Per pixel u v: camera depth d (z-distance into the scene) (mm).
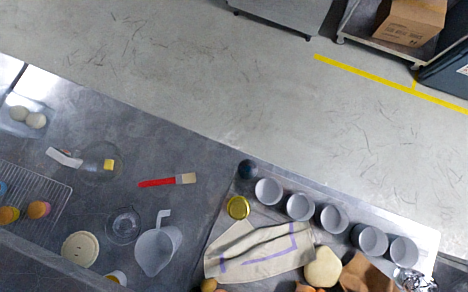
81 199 855
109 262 813
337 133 1840
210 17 2045
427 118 1869
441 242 1681
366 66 1958
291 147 1815
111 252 819
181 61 1958
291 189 845
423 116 1872
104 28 2017
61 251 782
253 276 784
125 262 813
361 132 1843
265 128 1845
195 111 1870
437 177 1775
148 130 909
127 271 807
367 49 1990
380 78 1936
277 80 1928
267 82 1924
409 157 1804
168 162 884
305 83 1924
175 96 1895
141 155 889
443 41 1753
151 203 853
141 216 844
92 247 782
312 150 1811
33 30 2010
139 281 801
